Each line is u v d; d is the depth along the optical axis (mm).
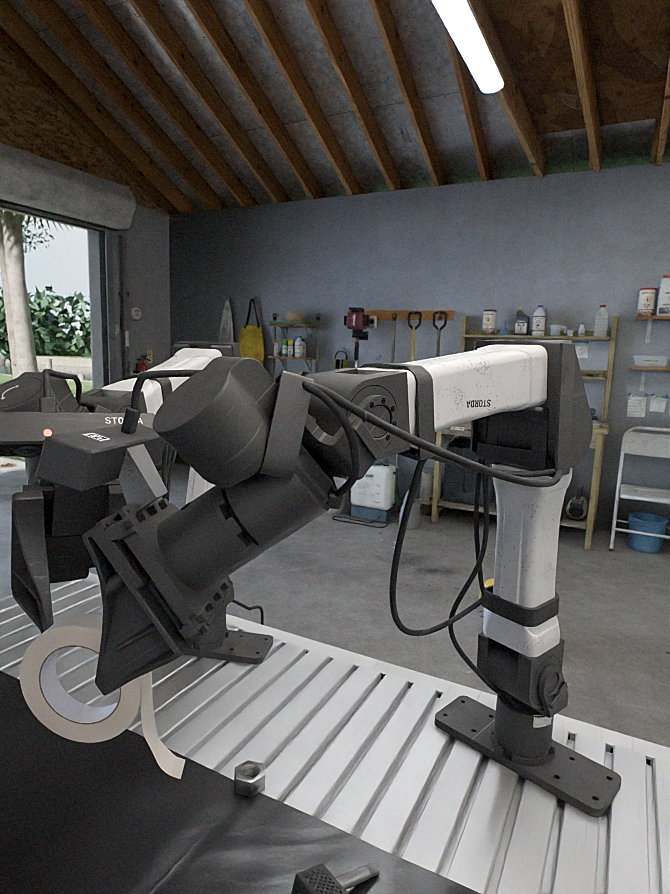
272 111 4648
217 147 5267
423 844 524
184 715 696
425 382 409
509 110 3251
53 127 4913
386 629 2796
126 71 4650
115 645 387
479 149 4353
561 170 4586
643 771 627
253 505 358
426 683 786
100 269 5487
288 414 343
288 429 343
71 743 639
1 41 4417
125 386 638
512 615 582
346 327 5387
